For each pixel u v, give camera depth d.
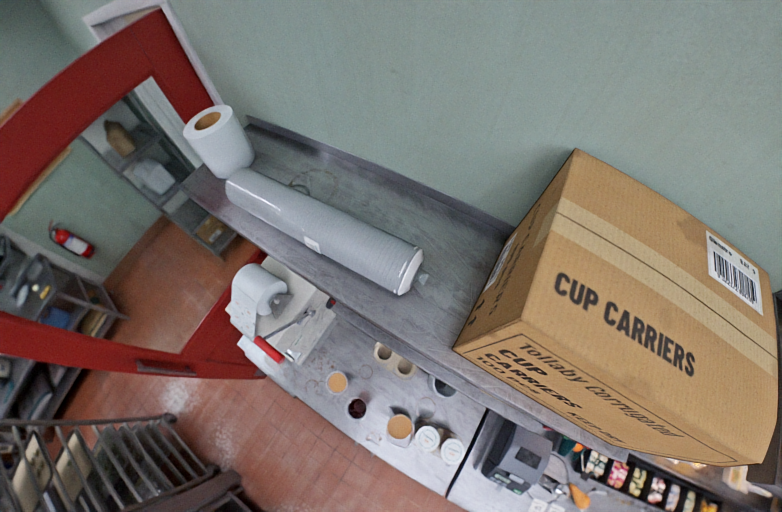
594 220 0.217
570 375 0.201
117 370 0.722
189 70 0.585
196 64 0.557
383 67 0.346
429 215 0.513
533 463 0.758
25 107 0.281
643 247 0.202
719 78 0.134
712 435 0.123
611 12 0.158
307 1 0.304
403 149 0.470
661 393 0.145
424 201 0.530
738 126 0.146
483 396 0.633
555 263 0.198
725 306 0.170
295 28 0.355
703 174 0.201
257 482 1.552
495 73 0.272
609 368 0.158
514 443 0.798
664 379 0.149
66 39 1.028
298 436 1.713
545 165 0.333
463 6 0.228
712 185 0.201
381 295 0.440
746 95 0.125
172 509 0.927
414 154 0.465
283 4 0.324
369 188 0.551
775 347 0.142
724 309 0.169
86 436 1.582
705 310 0.171
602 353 0.163
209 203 0.553
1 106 0.844
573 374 0.196
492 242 0.481
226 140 0.510
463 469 0.912
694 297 0.177
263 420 1.761
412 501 1.499
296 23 0.346
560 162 0.315
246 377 1.630
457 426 0.991
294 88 0.482
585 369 0.175
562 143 0.293
